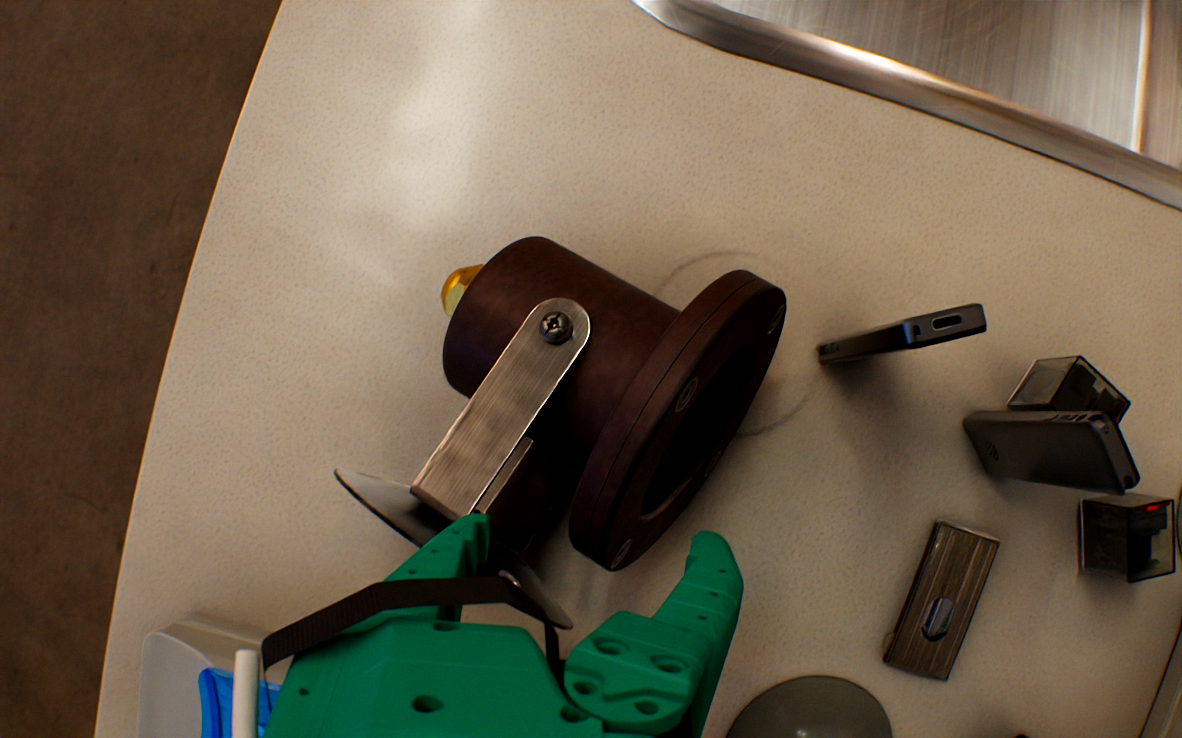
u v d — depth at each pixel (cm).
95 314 125.2
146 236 125.6
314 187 33.8
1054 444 26.1
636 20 34.1
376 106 34.0
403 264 33.7
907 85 33.8
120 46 127.0
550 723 12.8
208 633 30.9
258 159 33.9
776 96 33.9
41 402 124.7
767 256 33.7
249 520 33.3
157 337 125.0
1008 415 29.6
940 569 32.6
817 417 33.4
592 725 12.8
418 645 14.2
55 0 127.5
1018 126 33.7
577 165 33.8
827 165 33.8
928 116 33.9
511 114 33.9
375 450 33.4
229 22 127.0
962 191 33.8
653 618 17.7
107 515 123.9
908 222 33.7
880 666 33.0
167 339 125.0
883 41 51.5
